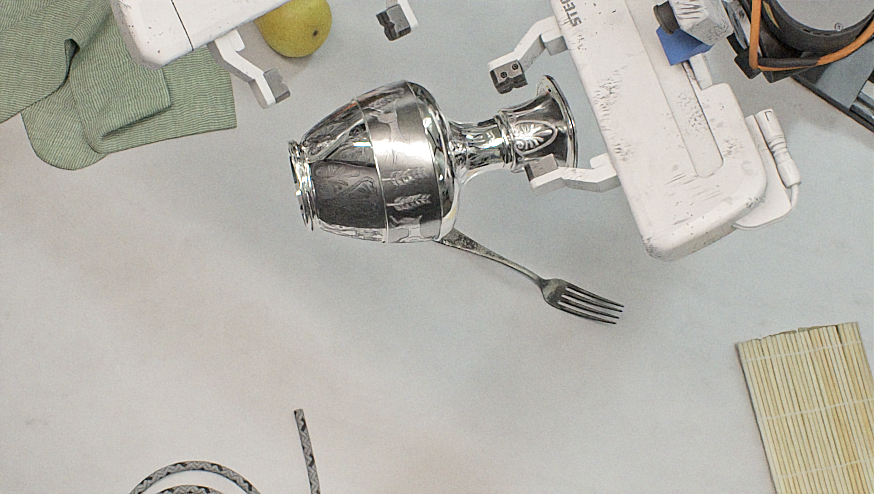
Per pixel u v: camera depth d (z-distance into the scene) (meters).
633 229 1.045
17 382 0.976
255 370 0.989
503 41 1.106
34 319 0.996
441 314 1.012
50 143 1.050
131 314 1.001
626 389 0.995
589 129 1.078
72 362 0.985
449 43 1.103
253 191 1.044
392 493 0.958
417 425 0.978
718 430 0.986
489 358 1.000
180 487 0.945
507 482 0.965
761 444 0.983
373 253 1.029
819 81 1.076
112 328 0.996
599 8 0.644
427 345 1.002
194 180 1.046
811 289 1.032
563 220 1.046
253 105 1.073
